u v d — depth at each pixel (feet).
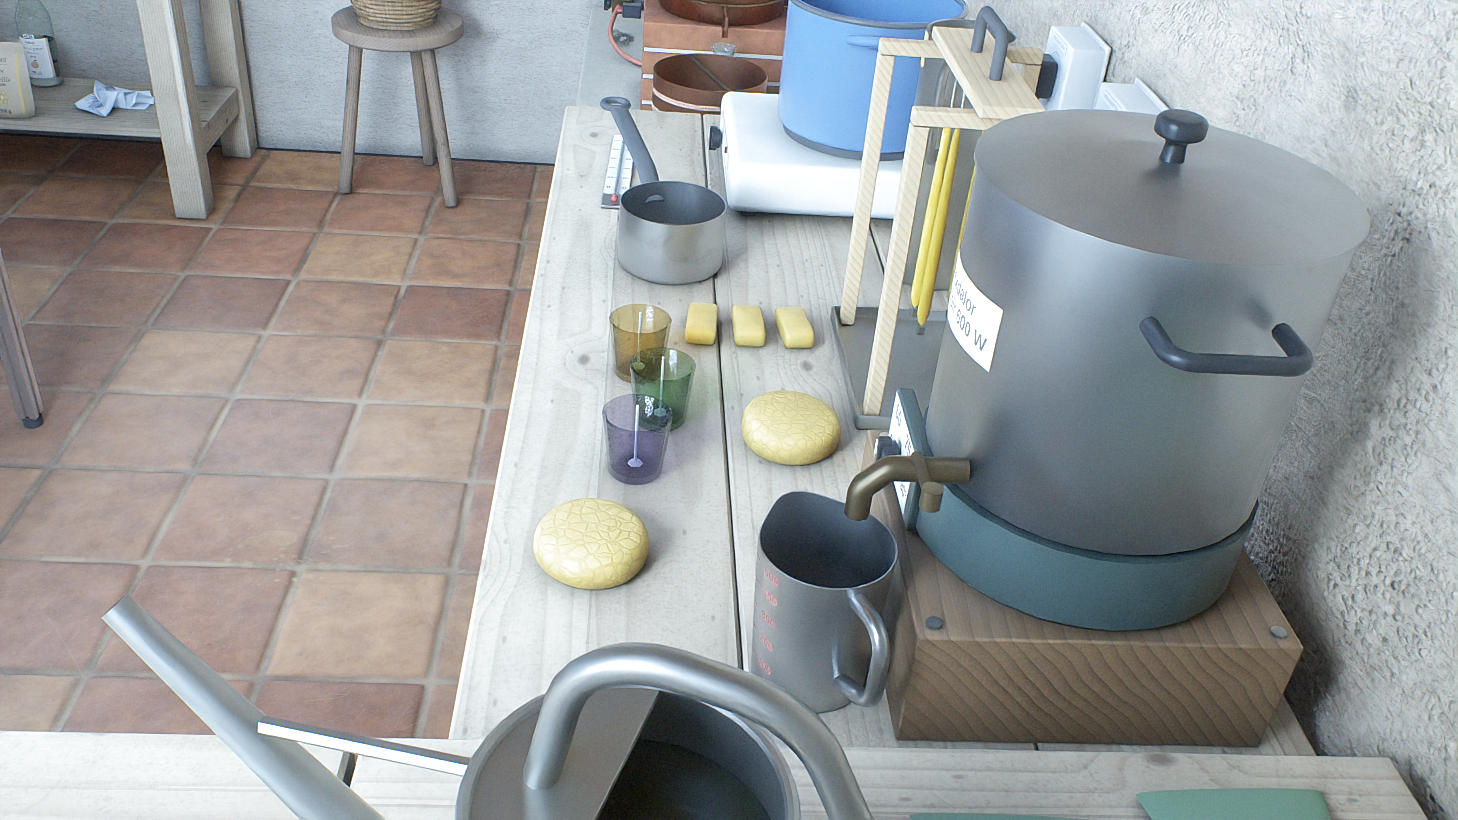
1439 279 2.408
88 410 7.822
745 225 4.632
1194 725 2.596
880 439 2.734
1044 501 2.339
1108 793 2.261
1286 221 2.126
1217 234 2.065
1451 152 2.385
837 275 4.348
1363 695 2.638
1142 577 2.370
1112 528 2.318
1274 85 3.128
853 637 2.515
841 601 2.436
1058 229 2.097
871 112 3.636
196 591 6.522
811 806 2.186
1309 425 2.897
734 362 3.805
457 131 11.494
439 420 7.994
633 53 9.831
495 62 11.152
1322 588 2.768
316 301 9.140
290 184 10.791
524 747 1.597
